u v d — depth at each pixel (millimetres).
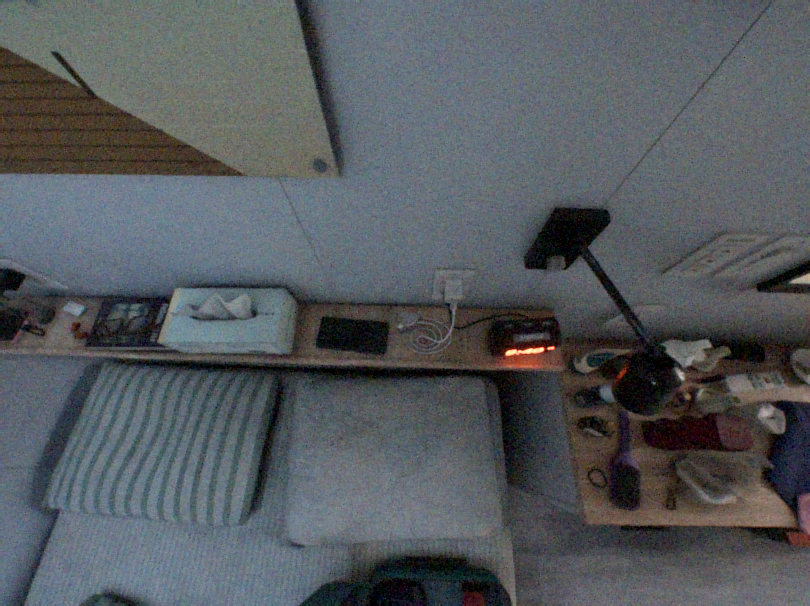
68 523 858
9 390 776
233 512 794
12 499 784
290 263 531
